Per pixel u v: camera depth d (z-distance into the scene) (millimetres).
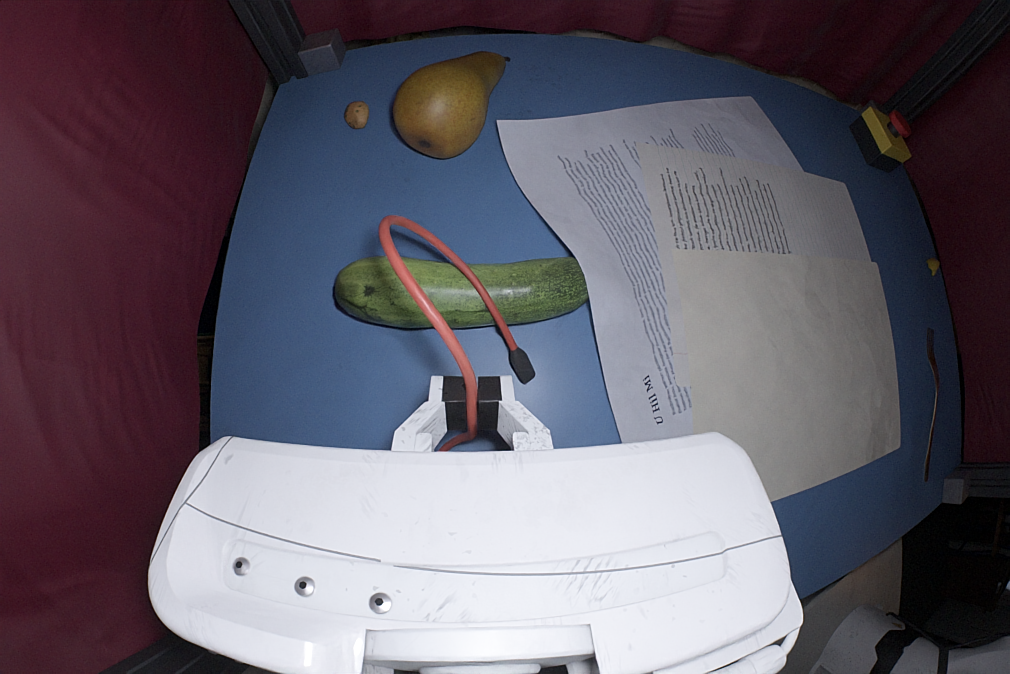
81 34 68
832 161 299
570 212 259
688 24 303
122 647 80
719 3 259
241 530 77
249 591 65
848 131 316
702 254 264
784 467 227
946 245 262
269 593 66
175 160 192
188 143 201
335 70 314
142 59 129
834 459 226
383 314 216
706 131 295
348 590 72
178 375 217
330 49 284
